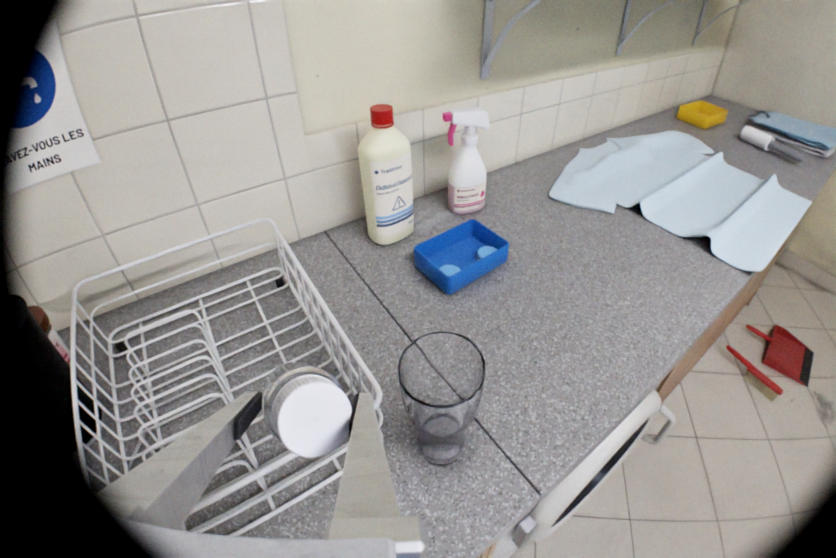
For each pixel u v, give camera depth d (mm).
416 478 444
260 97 621
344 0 634
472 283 712
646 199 909
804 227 2036
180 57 522
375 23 686
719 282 735
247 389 523
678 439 1362
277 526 389
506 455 472
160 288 656
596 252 797
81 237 537
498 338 616
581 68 1100
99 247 561
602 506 1181
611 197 966
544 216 895
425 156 895
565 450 477
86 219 532
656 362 586
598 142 1243
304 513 403
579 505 964
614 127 1352
